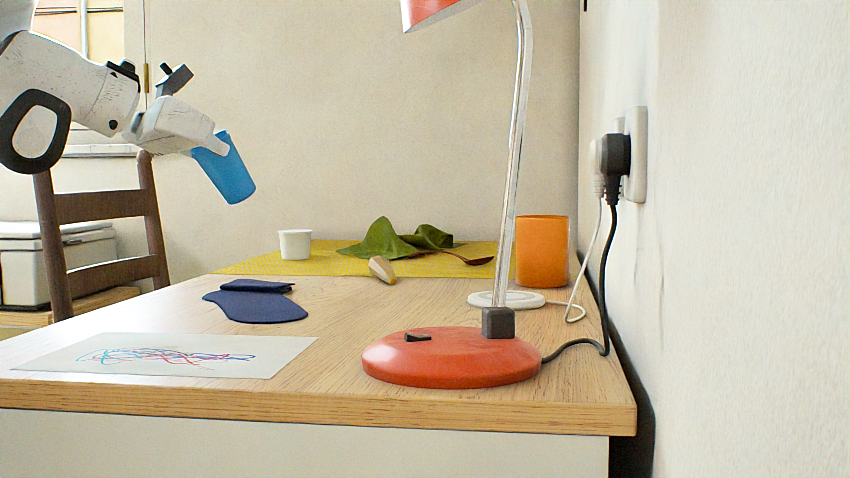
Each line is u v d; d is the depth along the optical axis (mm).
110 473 672
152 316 964
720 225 395
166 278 1695
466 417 622
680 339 505
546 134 1899
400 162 1953
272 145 1995
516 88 710
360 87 1951
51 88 1044
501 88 1904
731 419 367
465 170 1933
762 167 320
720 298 394
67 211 1428
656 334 608
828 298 245
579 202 1823
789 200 285
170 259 2060
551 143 1899
